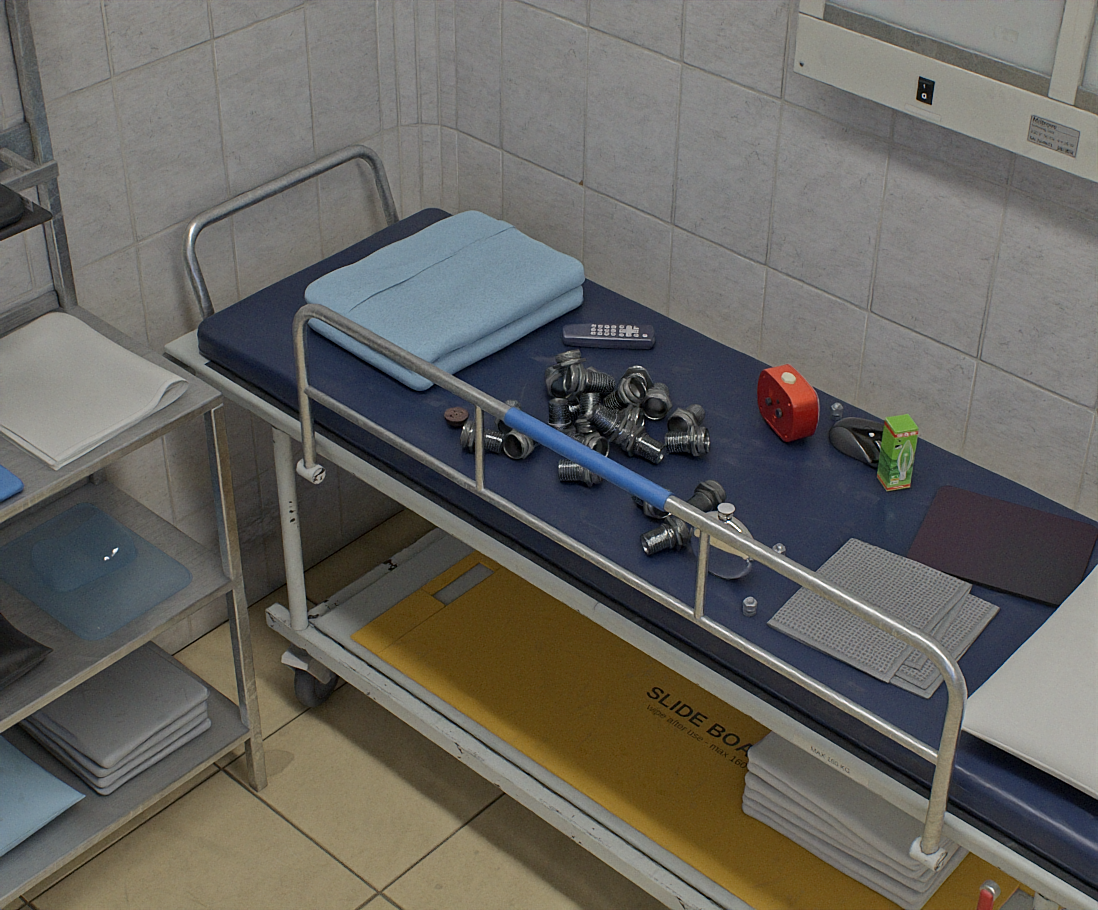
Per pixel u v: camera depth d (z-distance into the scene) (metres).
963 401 2.887
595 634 3.265
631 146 3.147
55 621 2.927
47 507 3.163
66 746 3.096
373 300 2.980
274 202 3.303
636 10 3.003
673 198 3.134
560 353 2.840
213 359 3.079
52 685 2.810
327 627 3.283
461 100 3.399
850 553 2.587
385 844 3.212
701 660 2.509
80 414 2.753
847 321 2.981
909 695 2.374
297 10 3.157
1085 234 2.601
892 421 2.677
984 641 2.457
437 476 2.771
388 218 3.412
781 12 2.801
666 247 3.195
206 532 3.526
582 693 3.144
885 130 2.763
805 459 2.783
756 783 2.872
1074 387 2.729
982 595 2.534
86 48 2.858
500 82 3.306
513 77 3.275
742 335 3.160
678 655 2.519
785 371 2.808
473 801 3.295
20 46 2.734
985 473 2.760
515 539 2.701
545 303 3.041
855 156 2.823
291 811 3.272
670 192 3.130
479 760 3.046
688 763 3.014
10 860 2.969
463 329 2.923
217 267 3.262
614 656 3.220
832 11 2.630
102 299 3.091
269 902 3.107
